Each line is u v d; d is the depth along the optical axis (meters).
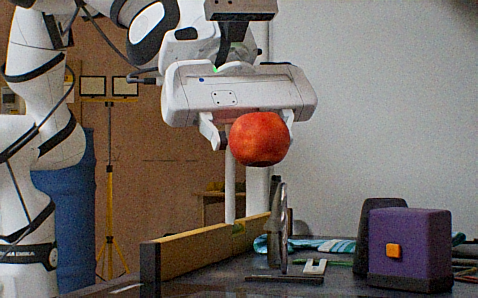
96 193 5.913
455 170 1.447
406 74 1.480
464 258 1.188
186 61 0.963
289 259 1.190
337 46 1.530
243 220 1.283
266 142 0.890
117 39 5.838
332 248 1.266
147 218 5.750
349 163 1.522
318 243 1.333
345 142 1.525
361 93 1.513
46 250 1.493
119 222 5.839
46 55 1.449
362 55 1.512
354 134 1.518
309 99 0.985
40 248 1.483
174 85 0.940
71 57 5.991
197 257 1.094
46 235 1.499
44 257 1.489
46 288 1.492
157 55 1.063
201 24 0.999
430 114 1.464
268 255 1.111
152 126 5.731
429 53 1.464
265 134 0.890
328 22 1.537
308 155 1.553
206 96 0.945
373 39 1.504
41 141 1.489
